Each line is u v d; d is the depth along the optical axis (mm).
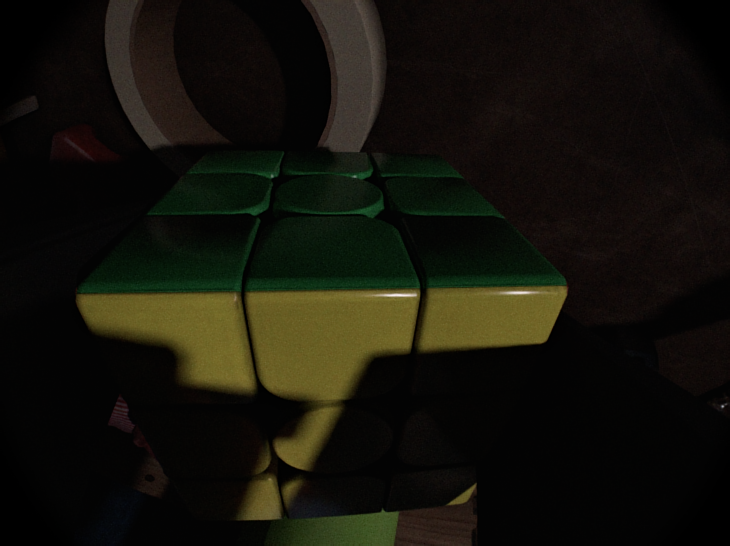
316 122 145
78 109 162
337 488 59
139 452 391
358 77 108
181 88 144
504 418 53
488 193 150
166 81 136
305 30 122
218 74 139
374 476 58
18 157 192
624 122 119
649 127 118
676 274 154
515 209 152
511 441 53
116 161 165
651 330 179
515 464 51
